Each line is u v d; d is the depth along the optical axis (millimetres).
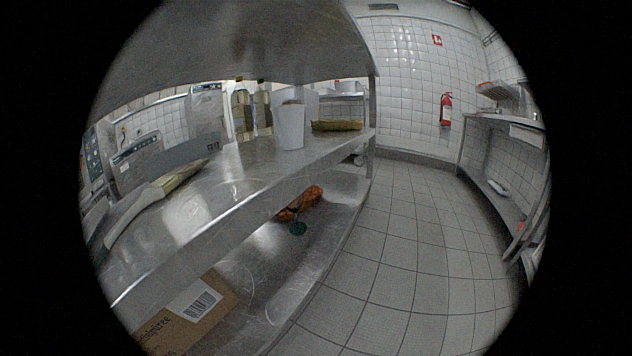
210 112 1247
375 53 1166
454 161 1219
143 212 79
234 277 305
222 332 144
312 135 421
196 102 1029
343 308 361
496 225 370
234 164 203
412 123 1404
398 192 1024
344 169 1525
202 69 242
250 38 189
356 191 712
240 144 430
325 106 1966
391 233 662
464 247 411
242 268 339
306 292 283
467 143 991
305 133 489
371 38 1047
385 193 1029
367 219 790
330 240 442
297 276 327
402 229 672
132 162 477
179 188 137
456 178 1159
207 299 158
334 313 347
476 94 585
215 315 164
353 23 158
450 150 1196
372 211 852
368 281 448
